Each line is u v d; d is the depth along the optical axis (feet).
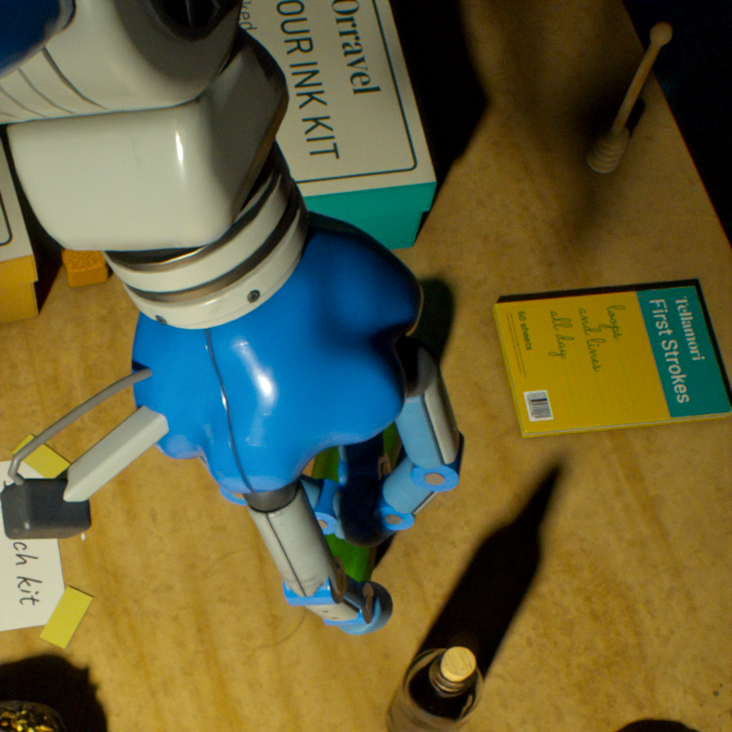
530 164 2.685
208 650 2.299
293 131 2.451
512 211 2.643
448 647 2.307
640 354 2.504
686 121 6.299
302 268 1.243
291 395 1.259
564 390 2.474
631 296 2.551
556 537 2.386
